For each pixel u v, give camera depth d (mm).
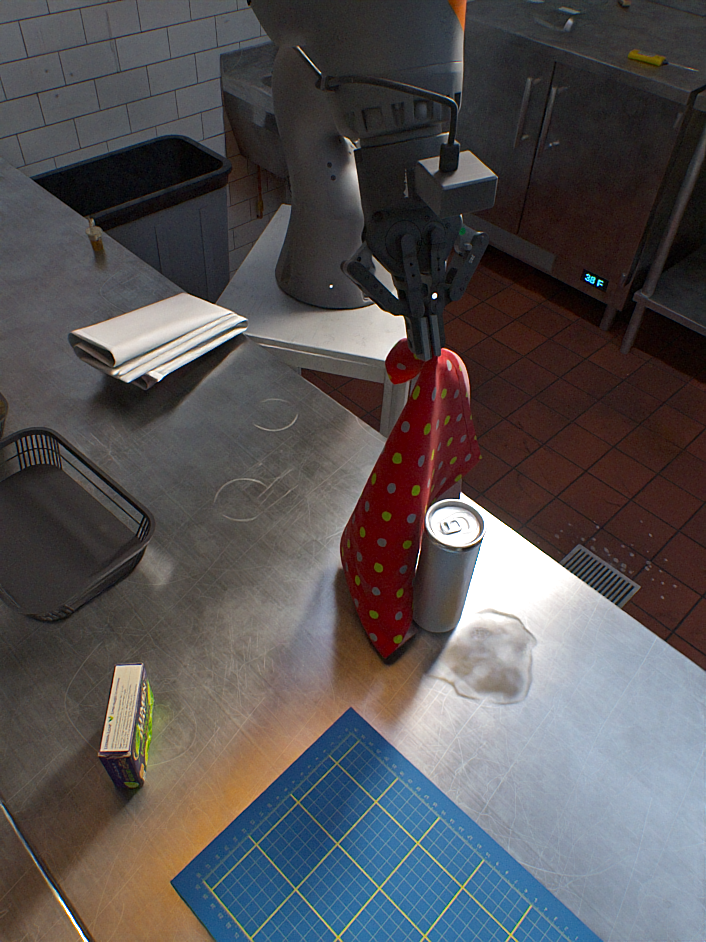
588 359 2681
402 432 663
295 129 1183
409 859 639
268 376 1077
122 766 636
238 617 800
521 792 685
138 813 659
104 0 1779
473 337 2745
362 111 524
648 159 2273
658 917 619
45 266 1250
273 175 2443
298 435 995
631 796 686
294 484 935
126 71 1912
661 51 2290
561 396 2534
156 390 1046
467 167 498
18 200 1400
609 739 723
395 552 717
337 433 1001
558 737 722
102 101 1911
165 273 1994
